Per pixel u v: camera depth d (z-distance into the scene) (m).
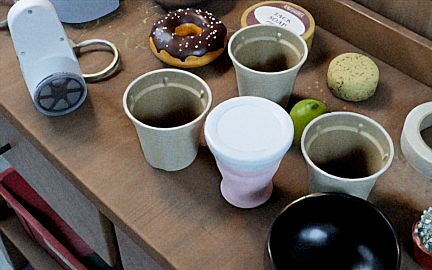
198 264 0.600
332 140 0.676
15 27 0.680
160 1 0.914
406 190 0.692
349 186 0.603
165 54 0.812
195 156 0.705
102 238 0.744
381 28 0.845
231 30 0.905
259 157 0.589
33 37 0.701
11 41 0.850
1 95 0.764
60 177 0.746
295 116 0.699
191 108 0.713
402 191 0.690
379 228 0.580
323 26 0.918
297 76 0.835
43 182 0.813
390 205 0.674
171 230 0.630
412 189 0.693
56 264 1.284
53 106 0.735
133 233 0.632
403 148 0.734
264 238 0.630
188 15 0.860
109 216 0.660
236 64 0.718
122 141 0.722
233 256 0.611
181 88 0.706
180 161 0.683
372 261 0.585
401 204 0.676
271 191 0.675
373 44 0.868
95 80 0.801
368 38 0.869
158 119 0.723
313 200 0.587
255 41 0.783
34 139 0.722
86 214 0.743
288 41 0.779
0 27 0.873
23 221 1.267
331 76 0.799
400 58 0.846
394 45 0.843
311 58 0.867
